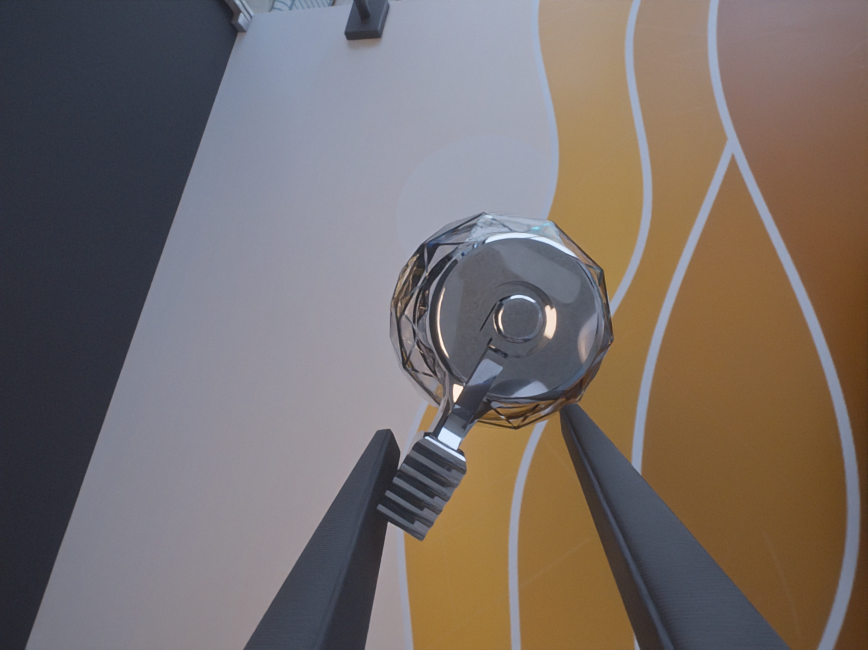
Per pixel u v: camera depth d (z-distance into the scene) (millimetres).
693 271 330
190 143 513
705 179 343
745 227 326
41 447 405
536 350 69
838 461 277
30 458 397
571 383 67
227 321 449
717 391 306
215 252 477
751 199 330
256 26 550
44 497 416
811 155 325
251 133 506
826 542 269
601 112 383
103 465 451
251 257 460
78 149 391
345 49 494
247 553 380
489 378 66
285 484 386
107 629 403
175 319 470
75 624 414
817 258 308
